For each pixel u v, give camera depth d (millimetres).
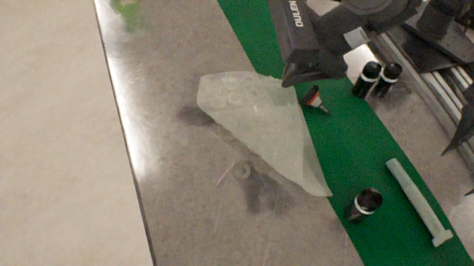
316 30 397
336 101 613
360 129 580
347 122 587
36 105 1570
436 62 635
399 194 513
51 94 1610
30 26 1888
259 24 728
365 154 552
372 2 299
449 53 644
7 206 1281
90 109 1569
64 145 1455
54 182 1355
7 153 1417
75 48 1793
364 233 477
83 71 1702
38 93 1611
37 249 1196
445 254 459
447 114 593
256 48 685
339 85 636
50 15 1945
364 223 485
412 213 496
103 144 1466
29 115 1536
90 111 1563
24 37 1834
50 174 1374
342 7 382
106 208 1305
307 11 354
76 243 1222
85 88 1640
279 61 666
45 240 1218
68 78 1672
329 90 628
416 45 659
